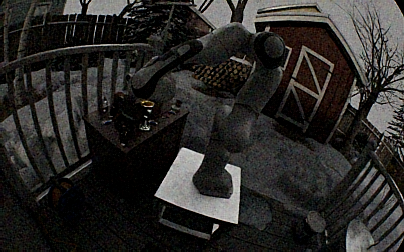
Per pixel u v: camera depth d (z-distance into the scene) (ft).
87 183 2.830
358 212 1.587
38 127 1.509
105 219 2.314
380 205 0.925
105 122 2.404
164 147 3.450
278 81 1.486
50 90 1.571
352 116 11.529
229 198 2.241
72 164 2.565
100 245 1.770
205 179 2.136
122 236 2.160
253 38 1.291
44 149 1.727
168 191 2.075
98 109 2.933
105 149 2.382
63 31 7.036
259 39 1.166
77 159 2.743
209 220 1.928
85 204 2.379
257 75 1.524
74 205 1.873
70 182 2.105
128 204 2.866
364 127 10.815
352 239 0.777
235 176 2.731
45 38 5.623
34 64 5.712
